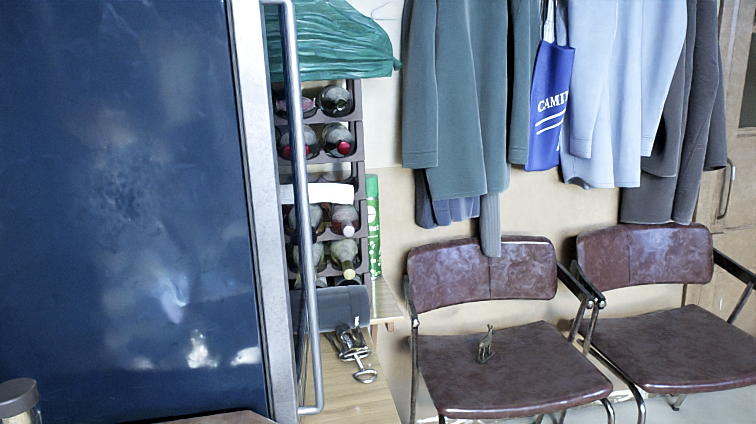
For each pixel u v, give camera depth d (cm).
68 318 72.7
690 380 152.6
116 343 74.3
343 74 134.8
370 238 163.5
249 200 71.3
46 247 69.8
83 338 73.6
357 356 120.7
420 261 173.0
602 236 182.9
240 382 77.7
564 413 198.6
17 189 67.6
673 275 188.3
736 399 216.9
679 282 188.7
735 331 175.8
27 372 74.2
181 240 71.3
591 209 192.0
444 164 159.7
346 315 131.7
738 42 185.2
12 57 63.5
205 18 64.3
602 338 174.5
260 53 66.0
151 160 68.2
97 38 63.8
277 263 73.4
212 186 69.8
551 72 165.2
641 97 168.8
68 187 68.1
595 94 162.5
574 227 192.7
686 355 166.0
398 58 165.6
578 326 170.9
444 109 156.1
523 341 177.0
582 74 163.2
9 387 39.6
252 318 75.2
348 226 131.4
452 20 150.1
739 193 203.2
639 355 165.2
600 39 159.3
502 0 154.0
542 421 208.2
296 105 69.3
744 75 189.0
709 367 159.2
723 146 169.2
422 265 173.3
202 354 75.9
